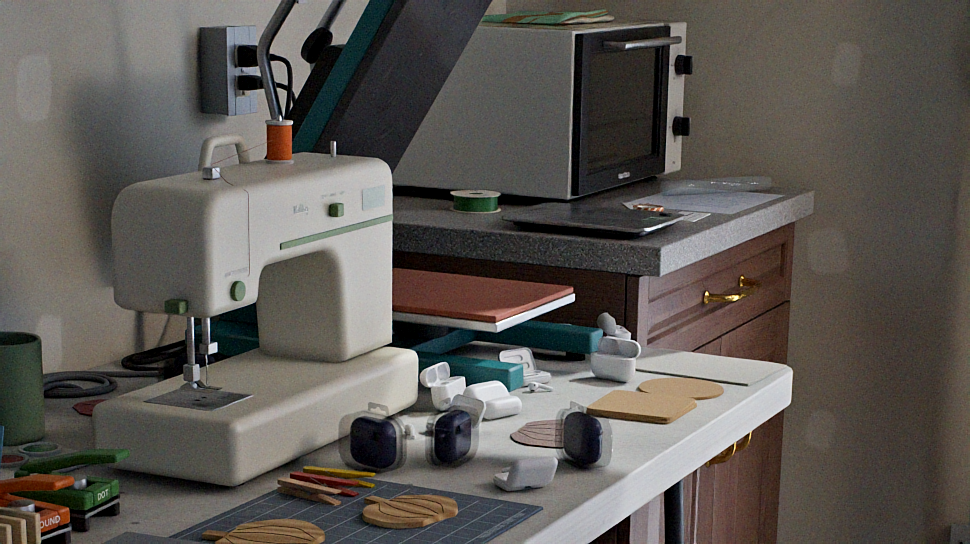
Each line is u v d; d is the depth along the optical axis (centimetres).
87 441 202.2
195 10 251.0
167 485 187.2
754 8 316.3
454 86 287.3
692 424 215.4
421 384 231.0
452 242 266.2
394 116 238.8
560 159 282.8
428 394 226.2
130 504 180.8
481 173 288.7
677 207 290.5
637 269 255.6
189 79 251.7
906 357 318.8
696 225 273.3
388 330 215.9
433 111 289.7
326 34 237.3
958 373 315.8
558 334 244.8
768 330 311.9
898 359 319.4
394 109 237.3
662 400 222.7
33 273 228.0
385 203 211.5
